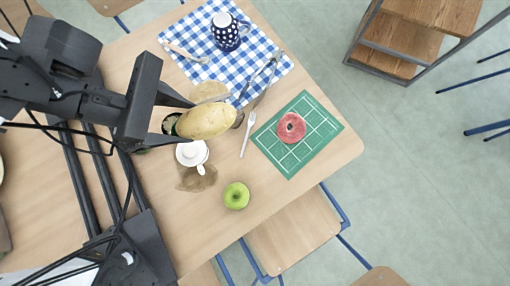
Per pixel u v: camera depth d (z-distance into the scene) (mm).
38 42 233
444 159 1306
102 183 559
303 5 1624
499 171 1278
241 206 502
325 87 1451
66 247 543
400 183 1280
